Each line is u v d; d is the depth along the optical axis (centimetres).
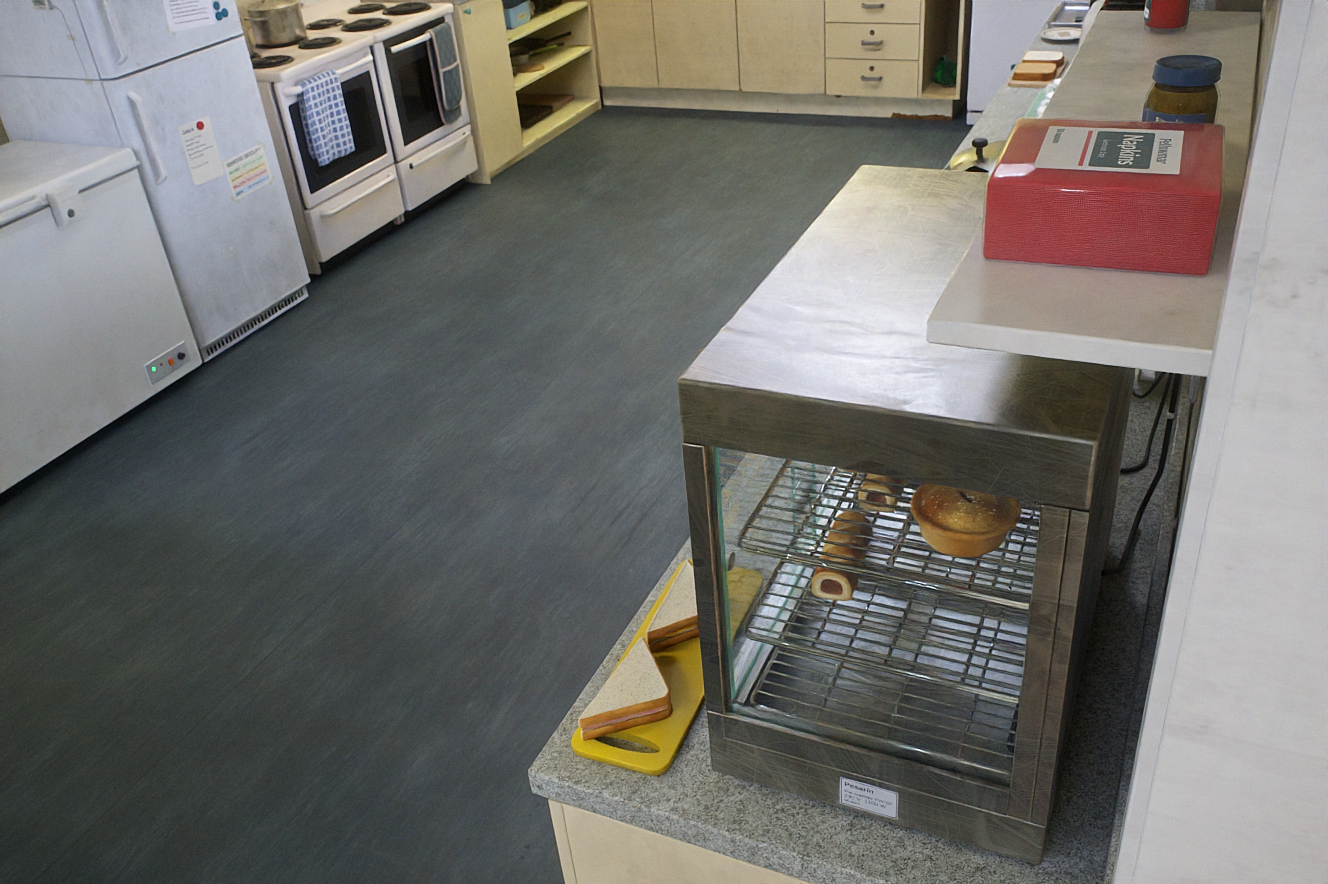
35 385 357.0
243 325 444.3
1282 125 56.8
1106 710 128.2
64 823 244.2
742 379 97.1
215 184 412.7
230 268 425.3
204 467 364.2
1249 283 61.4
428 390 395.3
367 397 394.7
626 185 556.0
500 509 330.3
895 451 92.5
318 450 367.2
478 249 501.7
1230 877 82.5
